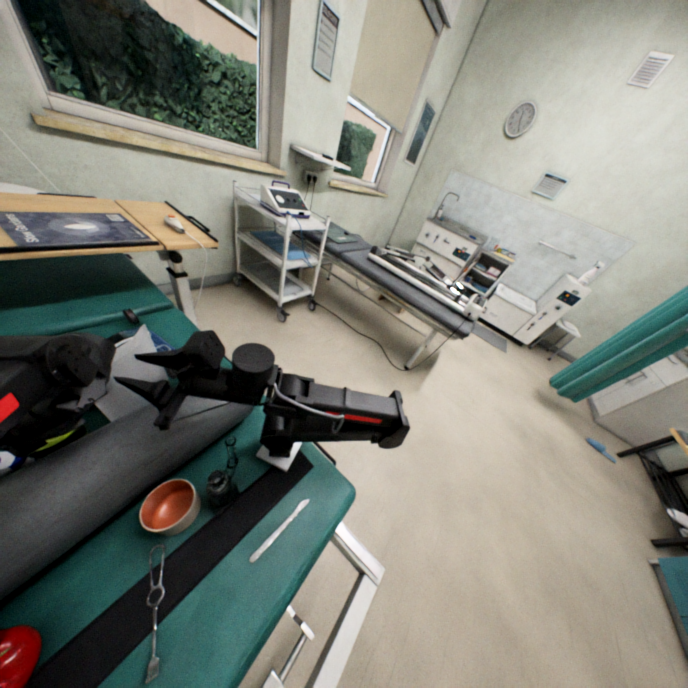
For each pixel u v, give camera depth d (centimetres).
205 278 189.3
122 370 43.6
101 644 31.6
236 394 34.6
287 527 47.4
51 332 62.6
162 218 85.0
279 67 148.9
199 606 36.8
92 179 113.1
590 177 254.7
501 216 313.1
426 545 108.3
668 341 159.1
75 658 30.3
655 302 265.0
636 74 212.8
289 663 33.6
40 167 100.1
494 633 93.3
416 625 87.8
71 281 75.3
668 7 192.7
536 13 231.2
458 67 276.1
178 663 32.6
